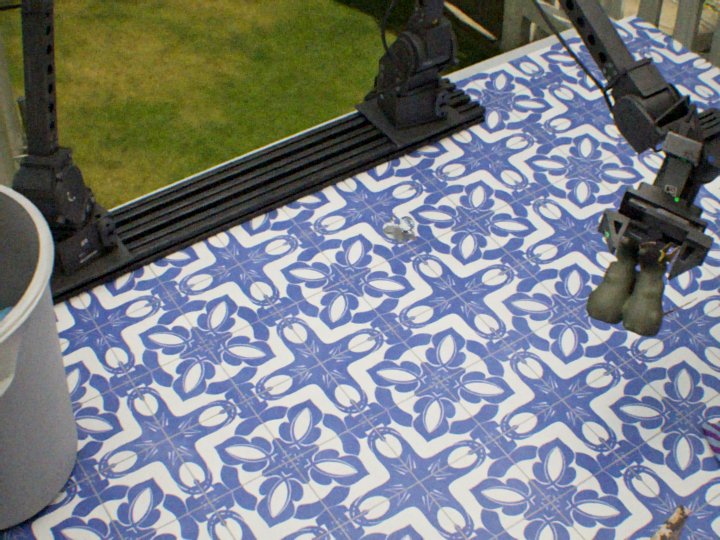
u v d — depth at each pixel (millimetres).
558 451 1379
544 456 1374
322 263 1631
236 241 1667
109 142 3090
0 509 1245
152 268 1626
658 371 1473
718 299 1571
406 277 1608
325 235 1675
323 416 1424
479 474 1356
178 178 2967
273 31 3509
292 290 1591
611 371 1475
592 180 1768
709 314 1550
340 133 1823
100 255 1588
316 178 1728
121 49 3449
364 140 1802
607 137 1852
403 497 1332
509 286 1594
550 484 1343
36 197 1444
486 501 1326
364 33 3494
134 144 3081
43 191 1440
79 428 1409
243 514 1315
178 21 3567
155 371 1480
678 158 1193
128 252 1598
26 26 1360
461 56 3393
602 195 1741
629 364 1483
